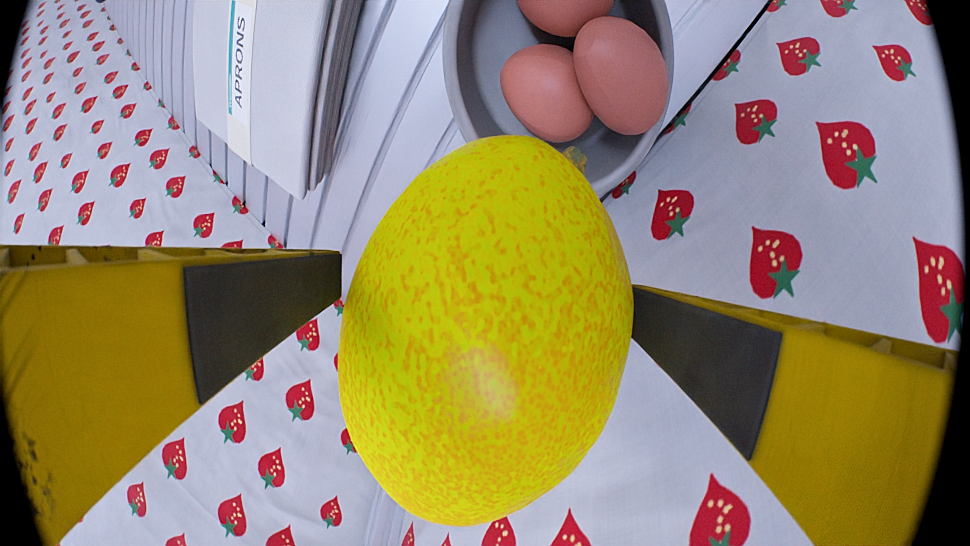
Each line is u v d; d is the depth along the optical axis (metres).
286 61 0.197
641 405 0.150
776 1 0.118
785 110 0.107
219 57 0.193
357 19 0.225
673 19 0.179
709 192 0.163
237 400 0.273
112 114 0.184
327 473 0.319
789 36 0.104
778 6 0.116
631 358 0.174
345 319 0.060
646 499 0.115
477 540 0.204
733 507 0.071
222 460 0.223
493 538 0.192
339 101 0.269
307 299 0.054
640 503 0.117
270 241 0.409
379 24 0.236
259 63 0.198
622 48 0.126
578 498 0.154
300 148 0.243
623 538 0.113
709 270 0.143
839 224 0.059
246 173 0.367
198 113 0.233
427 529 0.270
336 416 0.369
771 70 0.123
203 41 0.182
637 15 0.164
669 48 0.142
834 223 0.062
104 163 0.165
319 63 0.205
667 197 0.204
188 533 0.140
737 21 0.154
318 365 0.386
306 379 0.362
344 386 0.055
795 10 0.095
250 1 0.164
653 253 0.196
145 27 0.204
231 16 0.169
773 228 0.104
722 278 0.131
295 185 0.268
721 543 0.067
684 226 0.176
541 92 0.176
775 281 0.095
